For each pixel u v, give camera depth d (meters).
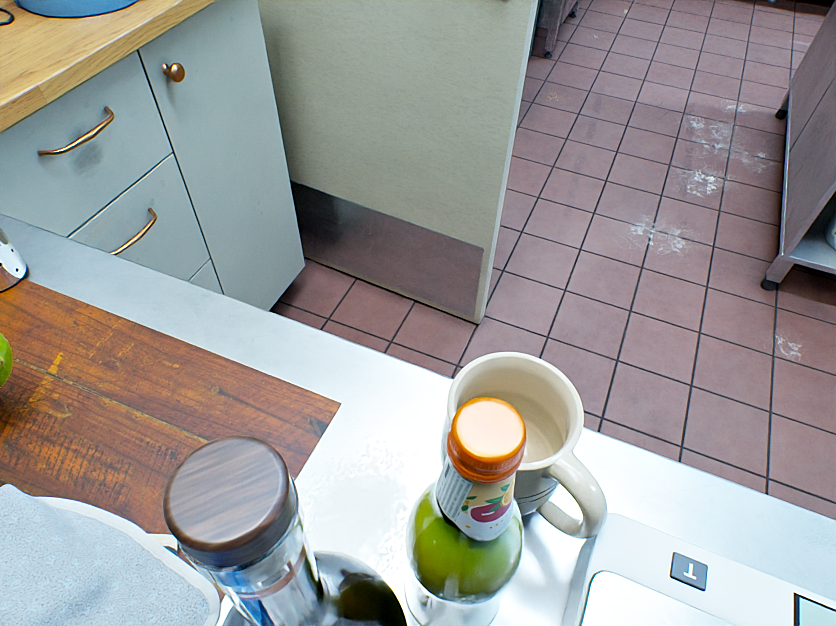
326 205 1.620
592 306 1.762
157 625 0.354
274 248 1.490
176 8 0.927
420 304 1.743
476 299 1.617
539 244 1.928
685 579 0.342
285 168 1.417
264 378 0.485
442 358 1.619
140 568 0.382
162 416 0.459
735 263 1.903
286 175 1.431
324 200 1.609
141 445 0.443
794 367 1.644
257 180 1.324
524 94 2.529
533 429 0.442
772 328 1.732
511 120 1.188
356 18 1.185
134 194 1.001
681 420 1.521
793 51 2.856
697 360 1.647
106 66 0.844
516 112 1.194
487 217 1.394
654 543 0.356
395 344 1.645
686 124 2.420
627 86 2.600
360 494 0.425
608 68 2.697
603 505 0.337
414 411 0.471
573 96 2.532
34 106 0.766
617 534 0.359
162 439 0.447
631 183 2.155
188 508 0.137
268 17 1.278
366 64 1.249
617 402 1.548
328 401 0.473
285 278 1.596
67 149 0.825
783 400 1.573
